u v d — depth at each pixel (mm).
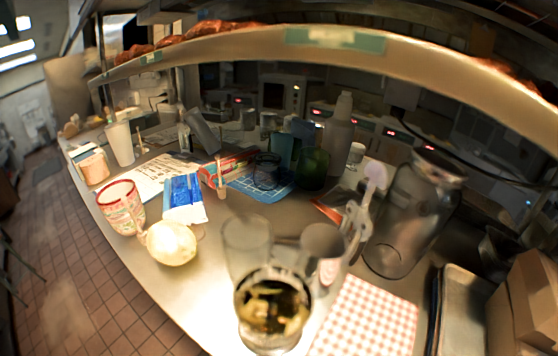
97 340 853
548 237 245
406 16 1063
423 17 984
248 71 3230
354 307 267
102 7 318
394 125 1911
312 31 139
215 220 401
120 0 351
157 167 555
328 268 239
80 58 1630
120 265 1327
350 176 590
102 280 1192
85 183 484
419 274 324
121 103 1366
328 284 266
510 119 87
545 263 129
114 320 992
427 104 2088
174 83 840
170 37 292
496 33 657
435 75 111
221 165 473
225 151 647
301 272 261
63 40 2038
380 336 231
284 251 354
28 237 1298
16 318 665
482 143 1860
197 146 674
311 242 302
